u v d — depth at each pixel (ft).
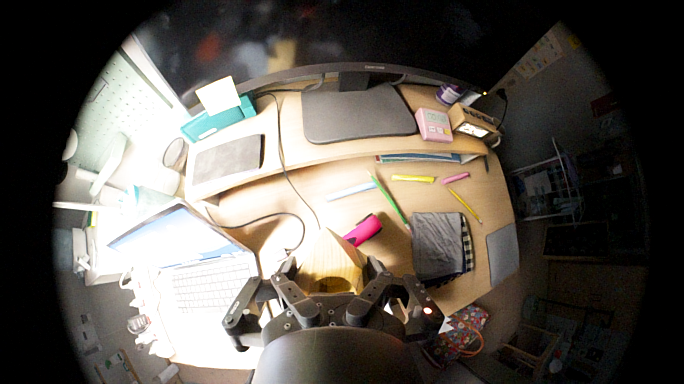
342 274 0.492
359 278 0.503
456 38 0.298
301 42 0.320
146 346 1.817
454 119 0.882
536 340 5.259
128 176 0.608
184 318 0.905
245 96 0.590
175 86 0.211
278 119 0.805
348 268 0.489
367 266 0.590
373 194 1.246
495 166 1.513
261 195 1.117
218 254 0.891
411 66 0.511
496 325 4.372
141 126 0.360
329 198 1.149
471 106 1.320
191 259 0.839
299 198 1.162
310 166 1.179
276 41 0.280
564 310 3.840
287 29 0.245
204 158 0.707
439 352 3.139
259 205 1.114
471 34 0.246
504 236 1.472
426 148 0.956
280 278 0.402
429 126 0.879
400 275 1.261
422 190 1.314
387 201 1.261
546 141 1.804
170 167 0.775
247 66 0.334
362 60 0.466
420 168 1.320
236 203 1.083
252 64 0.336
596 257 1.782
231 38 0.184
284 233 1.139
